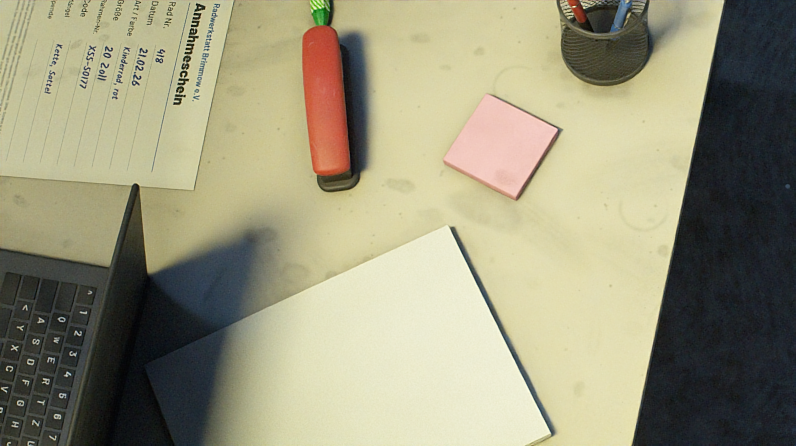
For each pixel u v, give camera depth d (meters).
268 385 1.264
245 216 1.336
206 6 1.415
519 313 1.312
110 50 1.394
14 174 1.340
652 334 1.310
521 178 1.349
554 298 1.319
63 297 1.279
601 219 1.349
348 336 1.284
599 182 1.363
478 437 1.256
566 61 1.397
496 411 1.265
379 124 1.376
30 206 1.330
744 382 2.083
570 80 1.400
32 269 1.289
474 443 1.254
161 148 1.357
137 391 1.269
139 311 1.283
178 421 1.248
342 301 1.296
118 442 1.250
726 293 2.131
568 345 1.303
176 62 1.391
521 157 1.357
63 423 1.236
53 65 1.385
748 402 2.072
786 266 2.150
